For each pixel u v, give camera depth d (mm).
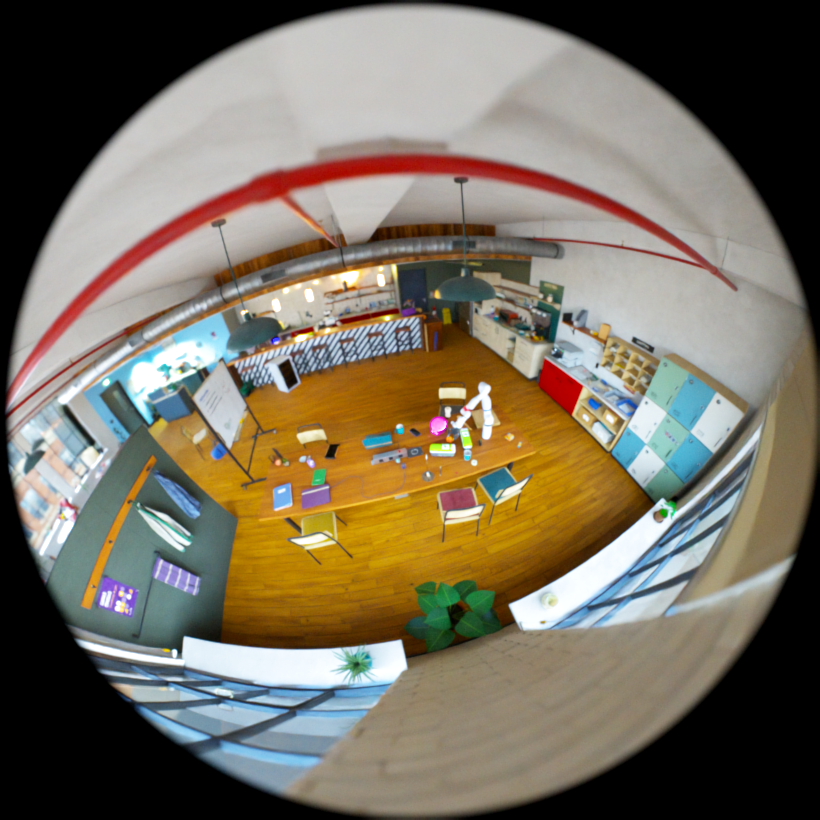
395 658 998
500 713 232
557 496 2597
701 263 553
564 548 2050
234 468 3479
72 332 562
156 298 1560
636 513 2086
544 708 192
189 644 796
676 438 1709
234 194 243
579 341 3573
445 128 244
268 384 5954
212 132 204
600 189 791
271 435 4140
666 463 1865
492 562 2112
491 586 1906
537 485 2787
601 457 2924
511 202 1613
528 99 250
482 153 669
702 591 171
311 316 7606
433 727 240
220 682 619
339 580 2077
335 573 2142
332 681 845
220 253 1613
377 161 283
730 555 168
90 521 594
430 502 2820
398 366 5792
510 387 4632
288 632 1556
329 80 96
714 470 1116
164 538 1276
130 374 4269
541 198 1319
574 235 2032
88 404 2589
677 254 974
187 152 219
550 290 3856
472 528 2472
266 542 2411
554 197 1217
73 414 2091
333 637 1569
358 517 2720
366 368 5898
